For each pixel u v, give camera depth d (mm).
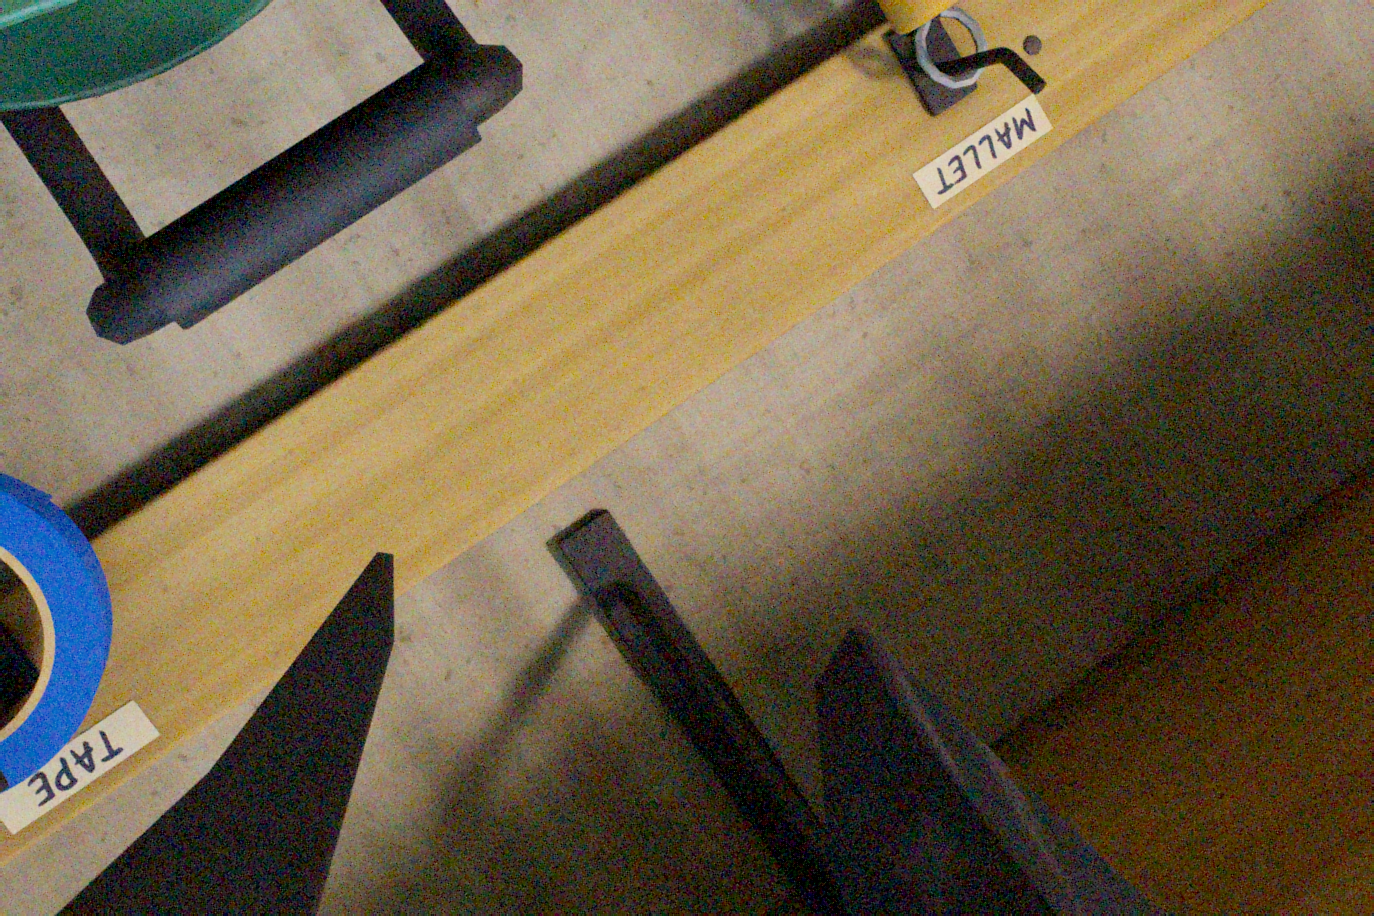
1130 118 618
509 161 563
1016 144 585
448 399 544
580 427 555
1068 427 622
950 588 616
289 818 100
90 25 423
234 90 539
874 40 569
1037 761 590
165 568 526
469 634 573
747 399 590
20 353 530
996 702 625
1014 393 616
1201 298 631
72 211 449
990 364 612
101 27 423
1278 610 586
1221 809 494
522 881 585
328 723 111
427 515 545
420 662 570
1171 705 569
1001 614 622
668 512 587
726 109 580
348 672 118
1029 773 585
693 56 575
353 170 369
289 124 544
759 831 600
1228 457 640
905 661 614
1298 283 641
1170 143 622
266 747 107
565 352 552
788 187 566
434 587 569
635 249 555
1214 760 521
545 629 580
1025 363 616
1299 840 458
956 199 581
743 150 561
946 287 605
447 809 577
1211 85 624
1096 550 629
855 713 147
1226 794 500
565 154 567
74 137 450
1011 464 618
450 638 572
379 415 539
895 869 136
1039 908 116
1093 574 630
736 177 561
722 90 579
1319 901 430
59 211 529
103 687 525
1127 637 636
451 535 548
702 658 589
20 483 486
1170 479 634
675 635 586
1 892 543
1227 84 626
